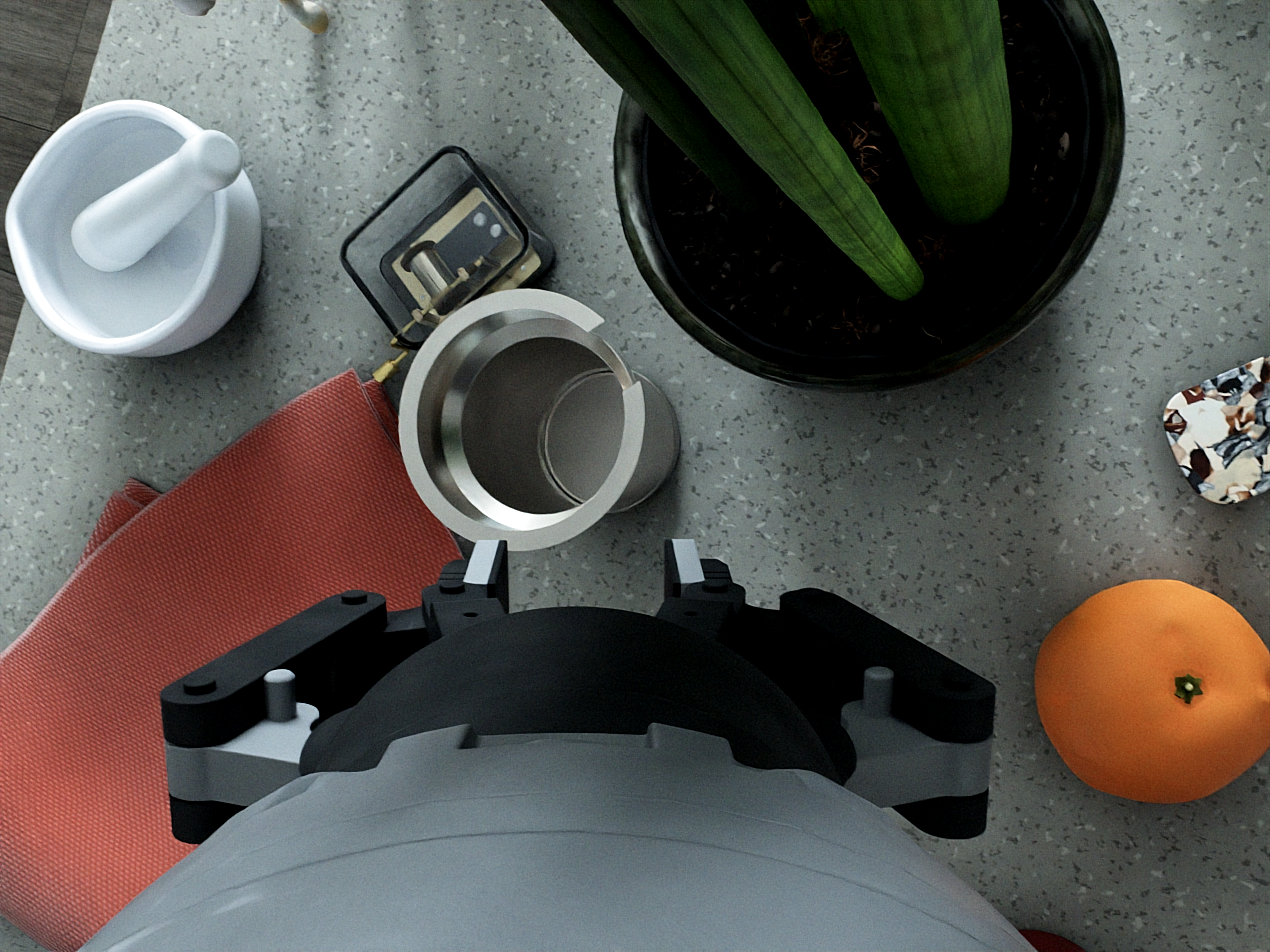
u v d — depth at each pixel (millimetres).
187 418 551
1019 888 442
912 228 346
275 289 541
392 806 89
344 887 77
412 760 101
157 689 530
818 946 73
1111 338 440
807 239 355
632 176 369
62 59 1708
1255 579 424
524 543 404
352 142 532
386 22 529
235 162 470
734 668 164
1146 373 436
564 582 497
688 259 369
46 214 534
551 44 507
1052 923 439
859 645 228
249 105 548
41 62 1719
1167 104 437
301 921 74
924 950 77
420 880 76
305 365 535
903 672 216
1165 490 433
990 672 448
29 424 576
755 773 101
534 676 146
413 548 504
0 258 1727
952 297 345
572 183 502
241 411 543
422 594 256
